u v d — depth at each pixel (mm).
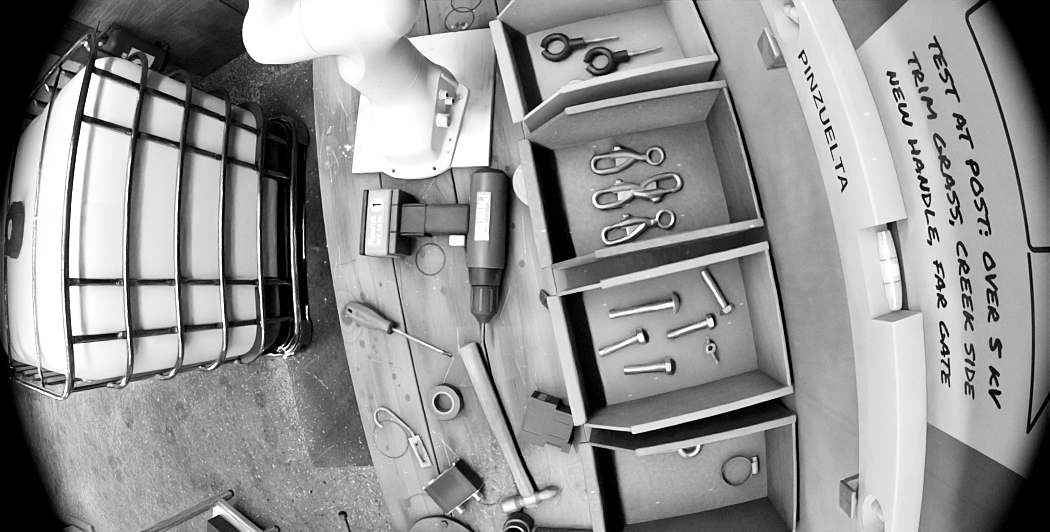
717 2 398
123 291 931
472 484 778
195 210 1260
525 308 803
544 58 594
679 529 520
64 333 706
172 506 2108
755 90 384
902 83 166
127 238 943
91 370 835
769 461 523
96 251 855
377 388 850
